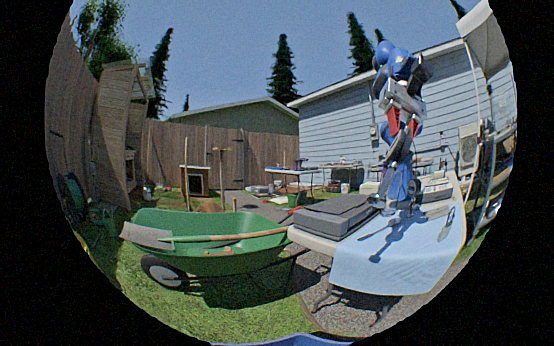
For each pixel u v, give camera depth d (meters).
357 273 0.226
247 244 0.909
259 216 1.051
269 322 0.259
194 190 3.682
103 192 1.017
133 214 1.250
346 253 0.281
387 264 0.179
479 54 0.723
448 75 2.260
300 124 6.637
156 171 3.562
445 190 0.328
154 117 17.592
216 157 4.622
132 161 2.565
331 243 0.339
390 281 0.139
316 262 1.048
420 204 0.408
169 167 3.832
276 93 25.687
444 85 2.396
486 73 0.844
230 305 0.396
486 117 1.091
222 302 0.410
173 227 0.755
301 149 6.404
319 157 5.633
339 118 5.170
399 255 0.174
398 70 0.300
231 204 3.141
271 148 5.823
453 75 2.113
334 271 0.280
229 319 0.231
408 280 0.099
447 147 2.226
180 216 0.839
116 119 1.466
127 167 2.558
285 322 0.261
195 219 0.890
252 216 1.081
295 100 6.560
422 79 0.238
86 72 0.780
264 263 0.605
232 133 5.049
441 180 0.507
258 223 1.004
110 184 1.173
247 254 0.514
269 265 0.631
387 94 0.281
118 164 1.370
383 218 0.421
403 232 0.269
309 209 0.527
